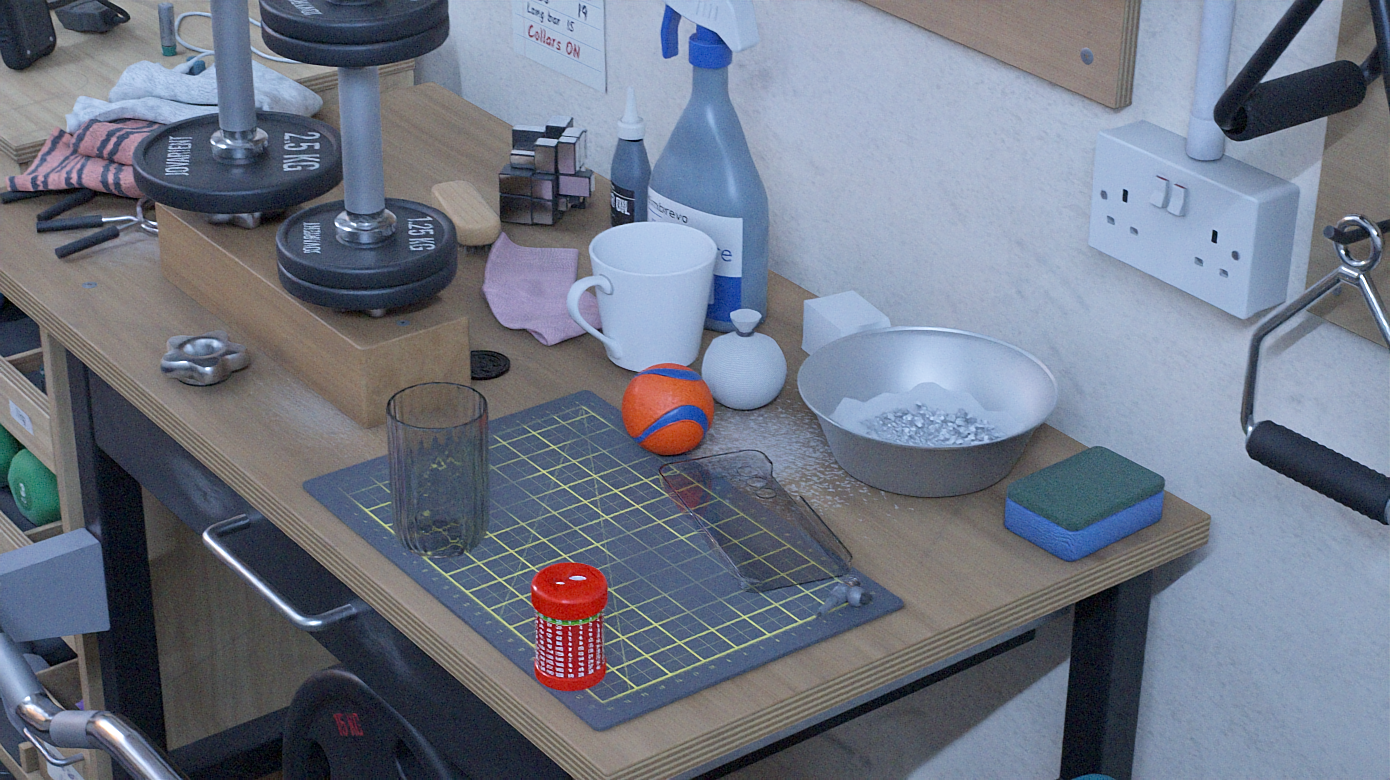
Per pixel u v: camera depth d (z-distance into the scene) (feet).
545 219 7.186
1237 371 5.918
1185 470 6.145
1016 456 5.972
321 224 6.300
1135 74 5.920
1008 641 6.114
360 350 6.104
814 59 6.854
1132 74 5.912
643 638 5.401
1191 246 5.732
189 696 8.698
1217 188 5.621
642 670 5.298
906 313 6.835
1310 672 5.994
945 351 6.276
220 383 6.394
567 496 5.910
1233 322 5.886
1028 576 5.654
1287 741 6.118
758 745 5.629
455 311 6.276
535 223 7.253
